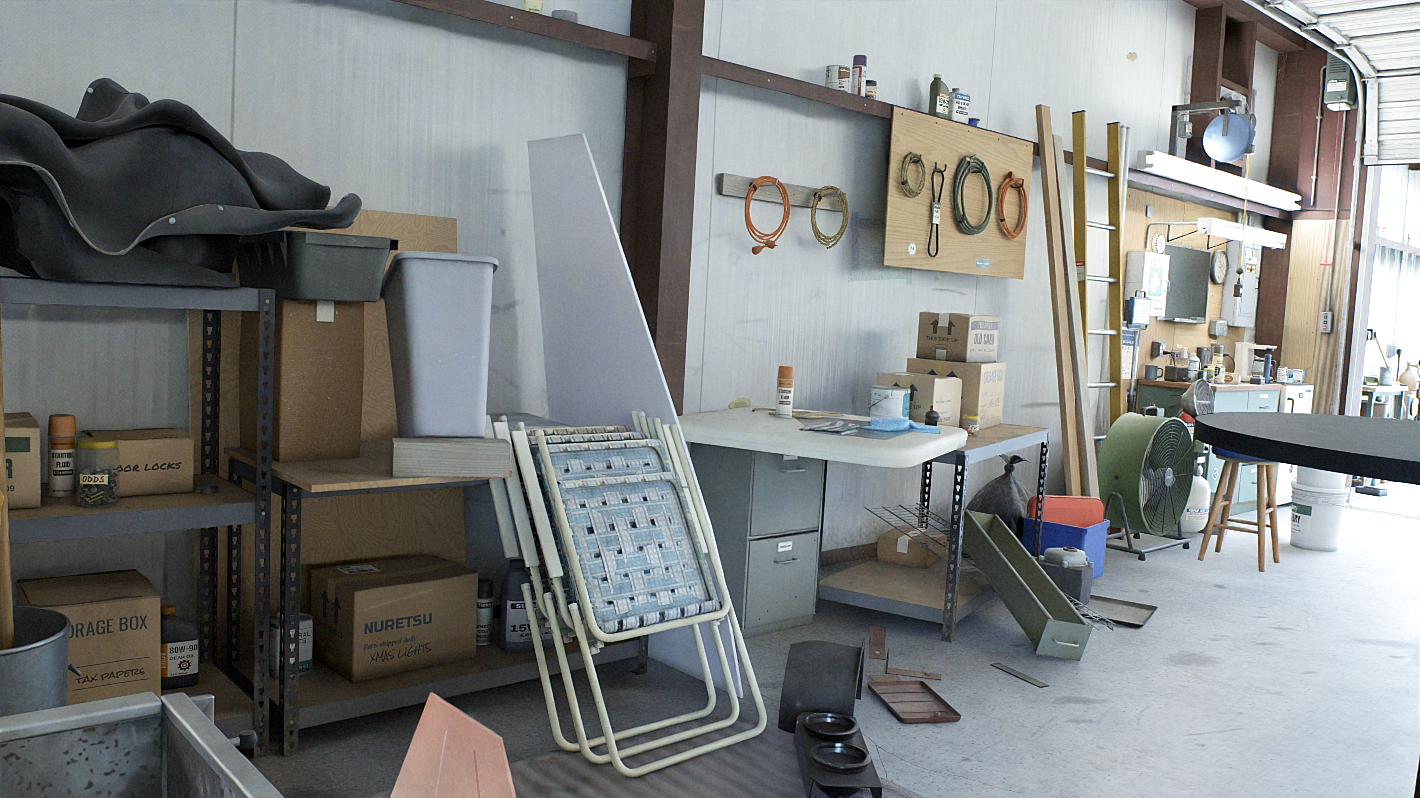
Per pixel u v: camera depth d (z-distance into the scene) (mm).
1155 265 6900
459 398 2908
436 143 3707
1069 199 6455
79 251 2374
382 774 2740
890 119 5291
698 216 4524
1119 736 3261
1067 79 6305
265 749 2798
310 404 2914
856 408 5312
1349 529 6972
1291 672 3950
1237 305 7832
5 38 2828
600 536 3051
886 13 5179
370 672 3064
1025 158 5699
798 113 4869
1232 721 3425
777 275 4866
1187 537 6407
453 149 3751
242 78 3257
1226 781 2961
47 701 2150
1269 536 6597
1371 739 3310
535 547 3023
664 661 3714
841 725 3016
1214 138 6699
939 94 5273
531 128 3949
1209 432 1348
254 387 2980
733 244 4672
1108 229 6222
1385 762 3130
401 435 3043
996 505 5546
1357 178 7696
